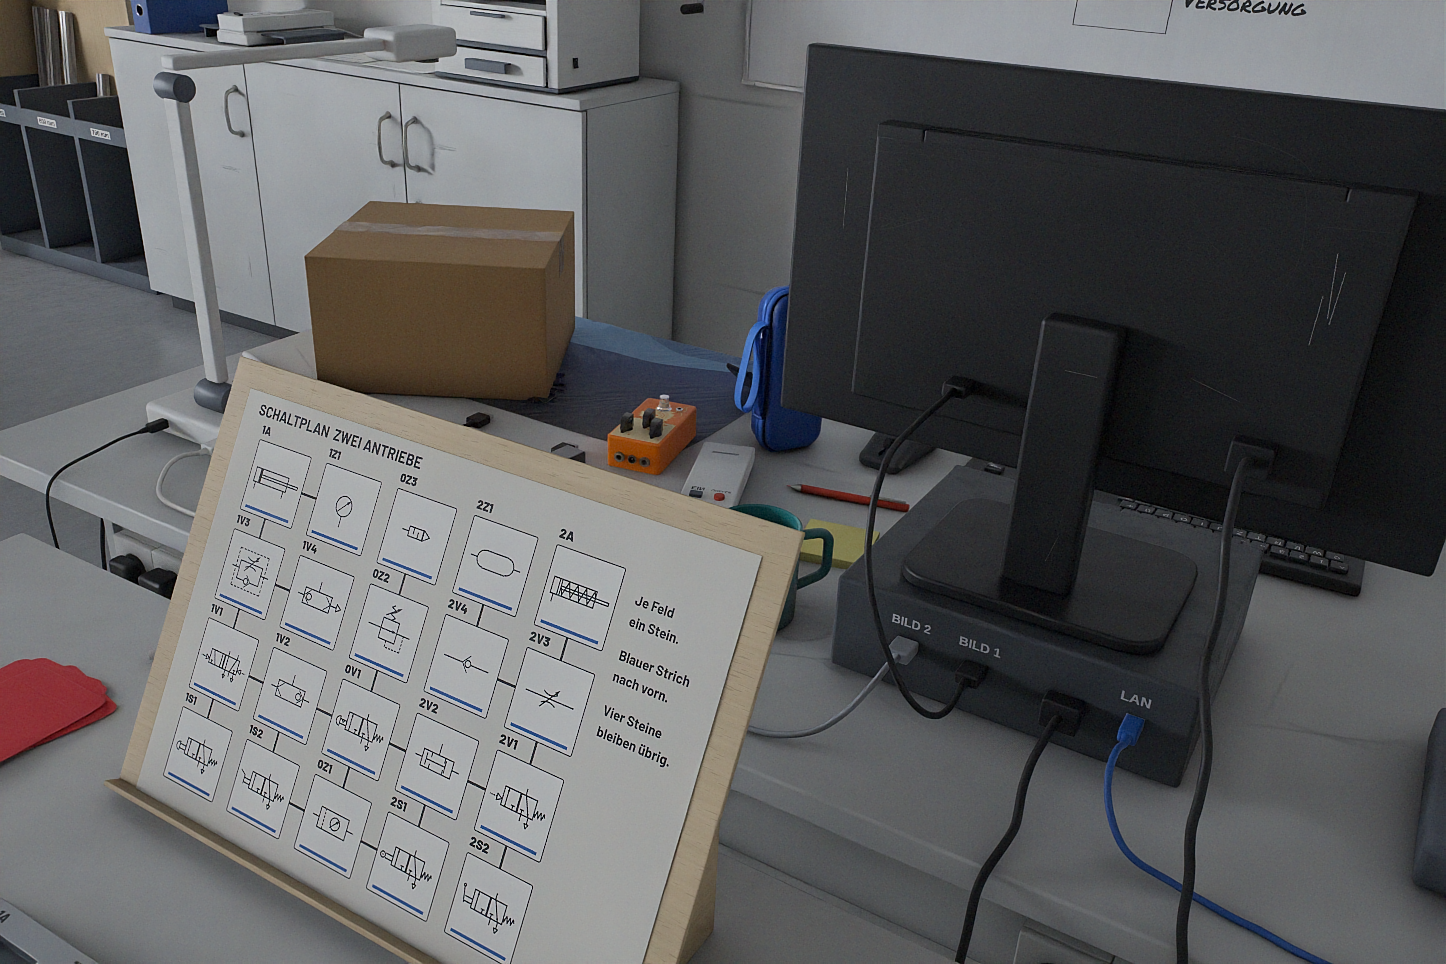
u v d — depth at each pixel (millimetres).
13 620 1092
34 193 4723
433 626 784
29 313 4065
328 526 832
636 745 712
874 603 891
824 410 1110
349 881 792
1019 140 921
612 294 3280
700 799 691
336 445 837
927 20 2896
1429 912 849
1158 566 1055
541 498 759
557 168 3063
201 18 3769
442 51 1555
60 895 807
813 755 970
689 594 707
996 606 993
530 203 3147
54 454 1396
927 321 1000
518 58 3002
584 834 720
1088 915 834
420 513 799
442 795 767
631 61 3215
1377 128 810
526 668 750
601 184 3107
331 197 3515
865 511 1358
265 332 3982
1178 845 896
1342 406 860
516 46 2993
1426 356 843
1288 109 833
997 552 1064
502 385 1589
